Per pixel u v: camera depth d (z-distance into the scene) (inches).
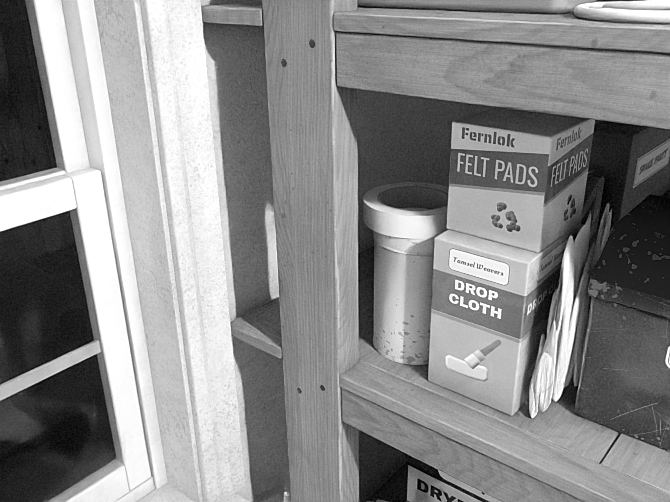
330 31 23.48
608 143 42.41
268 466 39.93
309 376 30.56
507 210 24.63
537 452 24.47
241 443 37.40
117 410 33.79
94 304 31.31
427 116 44.11
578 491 23.08
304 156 26.25
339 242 26.80
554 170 23.51
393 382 28.63
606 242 24.44
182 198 29.18
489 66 20.19
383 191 29.86
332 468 31.72
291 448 33.36
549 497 24.07
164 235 29.64
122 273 31.80
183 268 30.29
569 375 26.95
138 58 26.67
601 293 23.89
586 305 25.55
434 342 27.69
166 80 27.07
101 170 29.89
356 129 25.84
